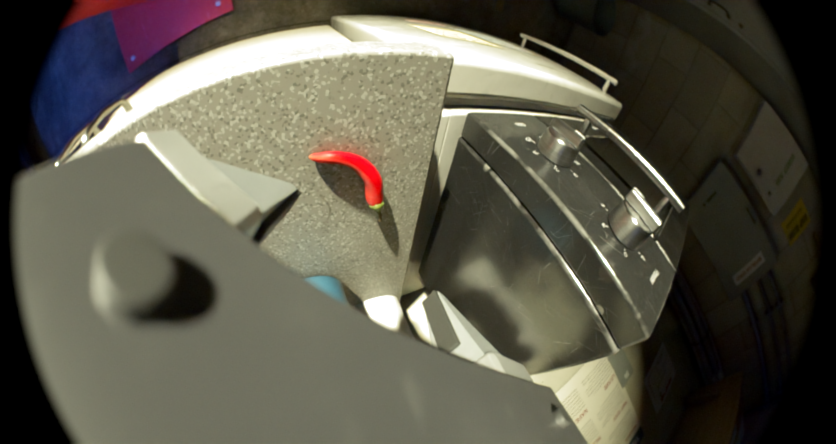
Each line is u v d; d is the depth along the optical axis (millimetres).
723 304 419
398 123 153
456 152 255
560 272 160
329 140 140
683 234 172
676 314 694
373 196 179
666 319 675
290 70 94
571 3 682
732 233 364
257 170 129
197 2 287
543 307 183
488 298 265
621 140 177
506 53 282
